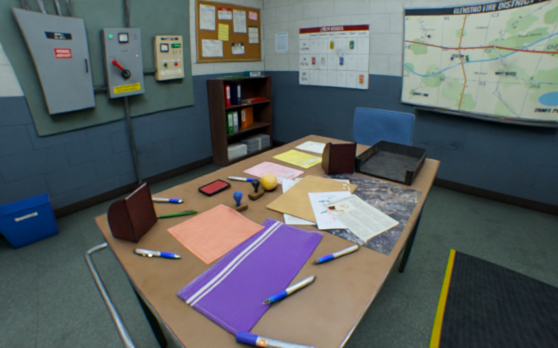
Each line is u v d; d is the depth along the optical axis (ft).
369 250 1.970
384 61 8.171
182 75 8.312
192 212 2.535
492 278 4.071
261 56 11.427
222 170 3.649
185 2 7.887
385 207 2.590
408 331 3.290
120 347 3.080
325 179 3.271
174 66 7.995
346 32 8.683
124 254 1.876
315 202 2.725
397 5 7.264
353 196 2.828
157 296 1.502
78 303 3.715
